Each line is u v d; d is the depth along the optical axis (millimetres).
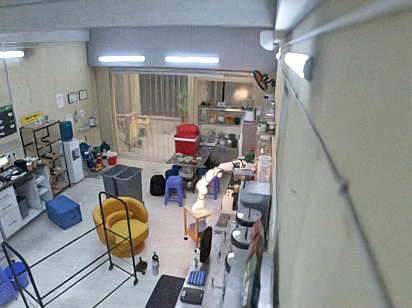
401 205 235
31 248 4060
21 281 3270
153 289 3507
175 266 3917
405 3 230
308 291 570
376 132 311
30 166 4541
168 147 8440
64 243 4232
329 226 481
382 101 299
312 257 583
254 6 2142
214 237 3193
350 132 415
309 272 590
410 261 207
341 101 482
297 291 696
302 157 917
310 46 921
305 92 978
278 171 2098
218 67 5966
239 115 12119
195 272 2651
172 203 5504
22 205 4527
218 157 6379
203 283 2525
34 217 4744
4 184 4045
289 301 797
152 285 3569
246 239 2171
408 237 216
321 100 670
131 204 4316
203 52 5907
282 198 1504
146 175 6626
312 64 845
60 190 5598
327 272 450
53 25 2537
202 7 2225
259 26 2267
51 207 4580
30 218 4610
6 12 2580
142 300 3331
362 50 377
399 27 260
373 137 320
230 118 6385
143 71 6776
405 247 218
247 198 2636
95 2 2376
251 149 5162
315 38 820
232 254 2012
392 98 273
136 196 4817
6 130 4467
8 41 4145
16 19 2588
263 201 2613
